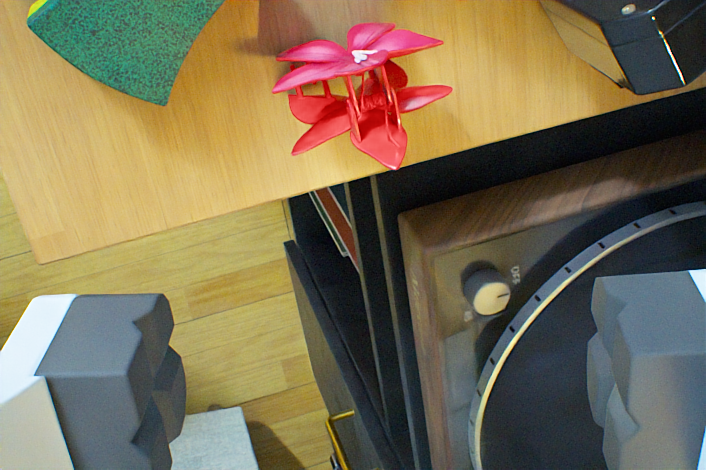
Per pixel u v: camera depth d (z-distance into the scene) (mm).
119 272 1303
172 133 433
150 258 1306
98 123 420
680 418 85
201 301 1368
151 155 436
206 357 1424
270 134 448
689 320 85
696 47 378
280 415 1528
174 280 1336
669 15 366
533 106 483
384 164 387
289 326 1439
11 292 1269
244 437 1368
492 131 484
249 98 435
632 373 82
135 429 88
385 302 819
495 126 483
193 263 1331
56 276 1277
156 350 96
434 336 566
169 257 1314
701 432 86
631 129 609
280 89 381
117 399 86
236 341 1424
